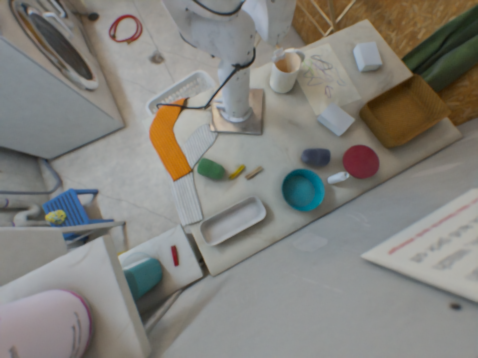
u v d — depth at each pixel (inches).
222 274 20.85
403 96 26.05
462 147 20.54
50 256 32.01
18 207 47.72
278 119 25.47
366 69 26.71
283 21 14.51
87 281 10.44
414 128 25.06
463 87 36.66
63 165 60.69
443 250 6.62
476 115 36.84
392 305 5.97
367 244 10.59
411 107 25.70
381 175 23.91
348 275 8.70
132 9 73.91
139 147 62.06
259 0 14.91
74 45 51.49
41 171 60.26
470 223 7.26
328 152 21.89
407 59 38.94
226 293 14.54
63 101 45.34
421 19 37.59
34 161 59.73
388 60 27.49
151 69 68.27
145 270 19.75
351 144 24.76
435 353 4.21
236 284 15.35
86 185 59.37
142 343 10.02
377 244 10.04
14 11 36.28
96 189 58.40
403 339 4.83
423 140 24.92
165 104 25.36
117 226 56.81
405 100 25.92
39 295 9.22
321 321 6.84
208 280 21.49
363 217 15.22
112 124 59.28
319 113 25.65
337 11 52.88
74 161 60.98
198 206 22.85
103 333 9.92
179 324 13.37
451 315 4.80
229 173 23.89
